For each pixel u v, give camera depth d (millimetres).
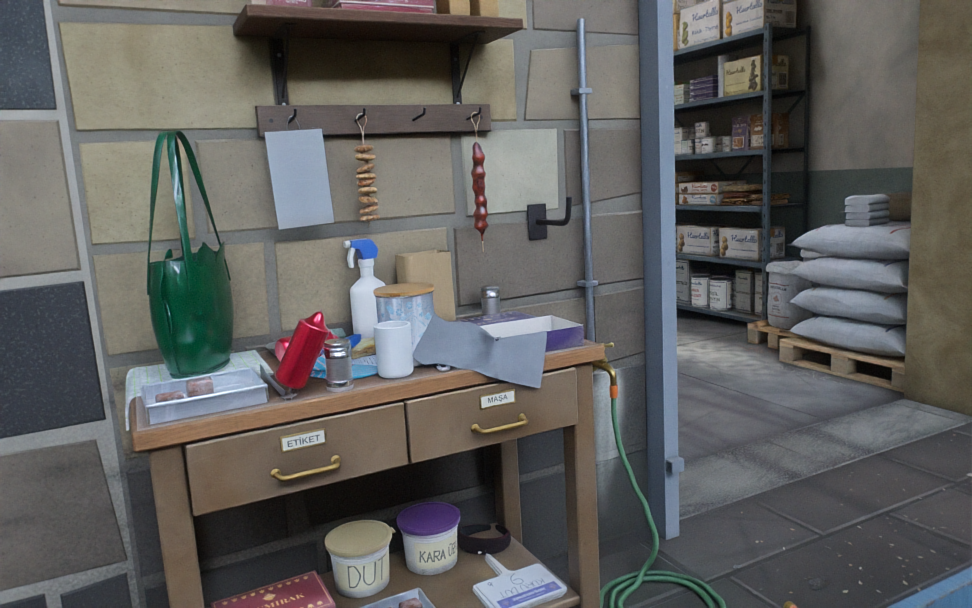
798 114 4861
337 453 1332
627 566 2142
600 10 2031
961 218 3129
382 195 1807
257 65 1635
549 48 1977
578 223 2083
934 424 3122
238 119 1632
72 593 1597
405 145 1819
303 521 1824
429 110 1808
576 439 1604
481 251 1952
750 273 5087
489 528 1997
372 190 1697
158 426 1194
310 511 1825
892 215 3946
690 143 5383
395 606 1650
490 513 2071
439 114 1821
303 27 1555
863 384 3718
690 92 5364
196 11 1567
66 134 1488
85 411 1563
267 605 1446
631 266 2191
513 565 1812
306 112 1672
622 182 2139
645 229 2178
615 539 2287
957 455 2793
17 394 1500
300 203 1654
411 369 1416
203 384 1325
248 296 1691
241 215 1660
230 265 1664
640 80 2114
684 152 5411
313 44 1687
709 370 4123
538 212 2009
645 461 2314
